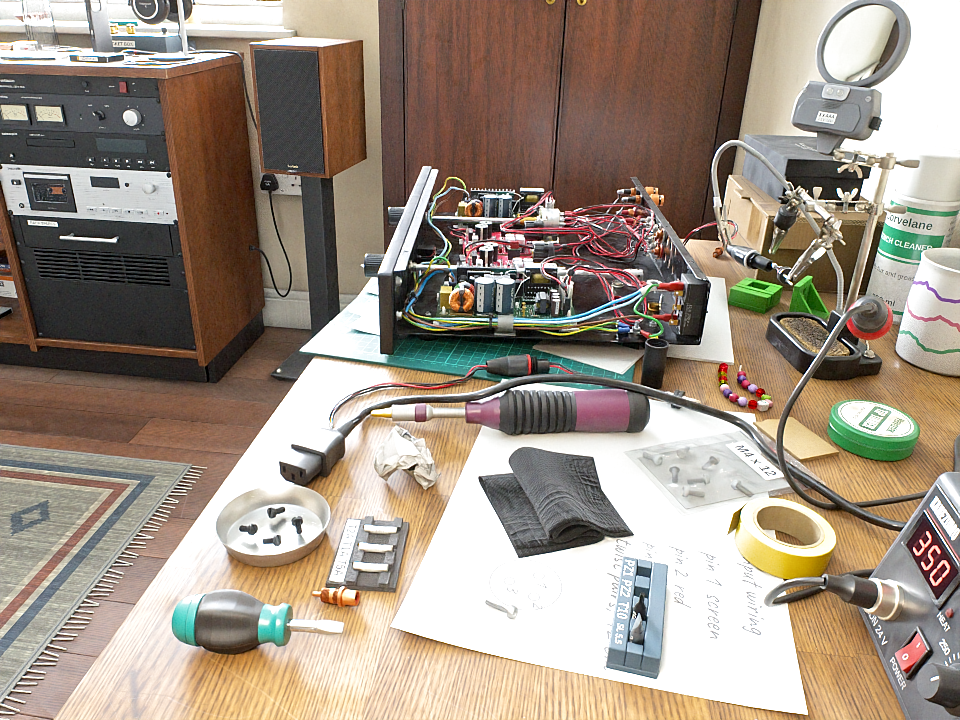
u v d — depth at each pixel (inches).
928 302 26.92
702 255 39.01
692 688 14.85
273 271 97.85
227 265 86.51
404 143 80.41
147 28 84.99
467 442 22.65
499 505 19.72
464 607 16.65
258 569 17.57
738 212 38.03
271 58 71.30
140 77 69.78
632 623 15.56
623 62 73.87
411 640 15.79
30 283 82.10
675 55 72.97
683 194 78.66
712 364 27.74
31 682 49.22
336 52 72.92
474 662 15.32
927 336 27.20
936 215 29.38
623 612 15.83
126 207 76.64
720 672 15.21
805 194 27.95
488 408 22.51
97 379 86.46
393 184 82.28
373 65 85.02
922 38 36.31
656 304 29.91
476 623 16.23
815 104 26.02
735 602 16.98
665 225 32.05
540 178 79.91
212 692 14.49
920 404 25.42
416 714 14.19
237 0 91.22
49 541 61.31
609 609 16.71
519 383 22.75
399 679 14.90
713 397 25.51
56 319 83.70
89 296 81.83
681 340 27.28
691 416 24.30
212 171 80.87
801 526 18.80
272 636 14.96
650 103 75.20
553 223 36.46
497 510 19.55
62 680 49.46
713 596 17.13
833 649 15.81
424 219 36.97
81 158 74.95
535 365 25.95
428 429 23.25
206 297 81.98
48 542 61.20
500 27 73.96
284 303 99.01
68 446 74.08
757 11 70.35
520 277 31.19
